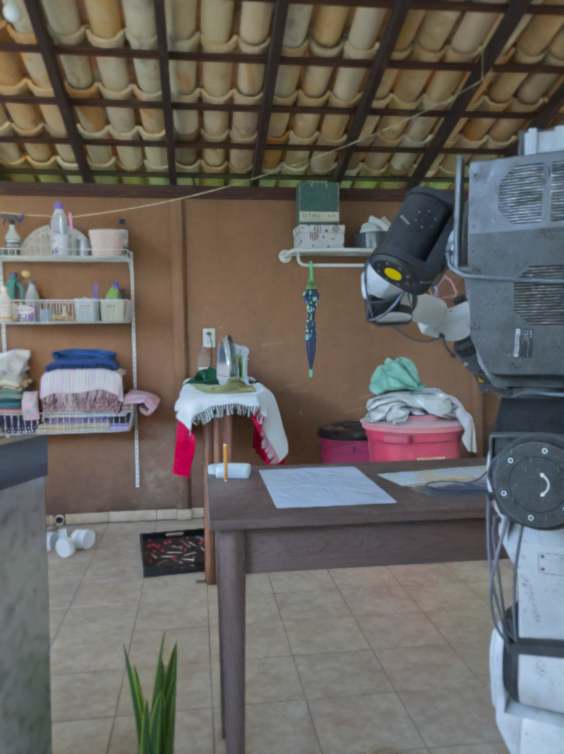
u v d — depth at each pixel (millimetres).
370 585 3158
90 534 3774
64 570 3422
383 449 3455
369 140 4088
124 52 3247
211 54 3294
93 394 3886
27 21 3077
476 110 3983
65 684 2307
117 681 2319
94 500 4264
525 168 941
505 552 1558
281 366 4370
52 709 2157
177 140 4006
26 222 4112
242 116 3807
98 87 3563
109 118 3832
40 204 4117
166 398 4285
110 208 4171
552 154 881
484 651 2503
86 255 3886
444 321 1583
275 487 1722
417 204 1115
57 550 3638
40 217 4121
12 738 1323
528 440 856
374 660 2440
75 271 4166
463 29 3289
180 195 4282
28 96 3542
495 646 1135
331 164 4390
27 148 4043
